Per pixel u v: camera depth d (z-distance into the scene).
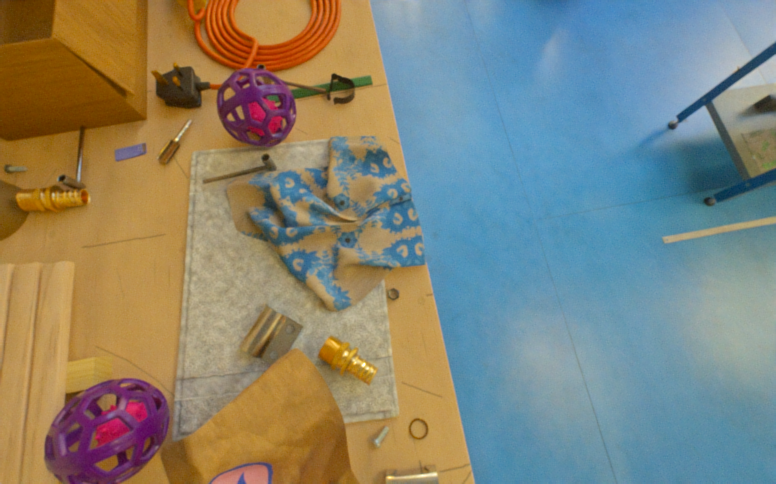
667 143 1.446
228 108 0.365
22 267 0.361
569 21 1.623
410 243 0.394
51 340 0.341
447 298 1.275
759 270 1.298
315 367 0.350
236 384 0.360
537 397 1.182
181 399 0.356
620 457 1.132
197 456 0.273
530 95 1.513
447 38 1.600
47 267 0.361
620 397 1.181
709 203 1.364
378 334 0.373
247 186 0.399
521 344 1.230
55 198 0.396
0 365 0.337
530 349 1.225
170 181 0.427
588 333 1.239
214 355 0.368
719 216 1.357
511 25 1.618
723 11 1.635
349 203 0.410
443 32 1.609
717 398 1.179
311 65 0.473
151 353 0.372
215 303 0.383
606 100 1.504
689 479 1.114
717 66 1.550
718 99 1.282
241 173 0.416
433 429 0.351
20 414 0.323
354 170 0.415
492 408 1.174
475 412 1.171
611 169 1.414
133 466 0.292
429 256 1.319
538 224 1.352
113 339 0.376
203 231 0.405
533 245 1.329
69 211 0.417
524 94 1.515
